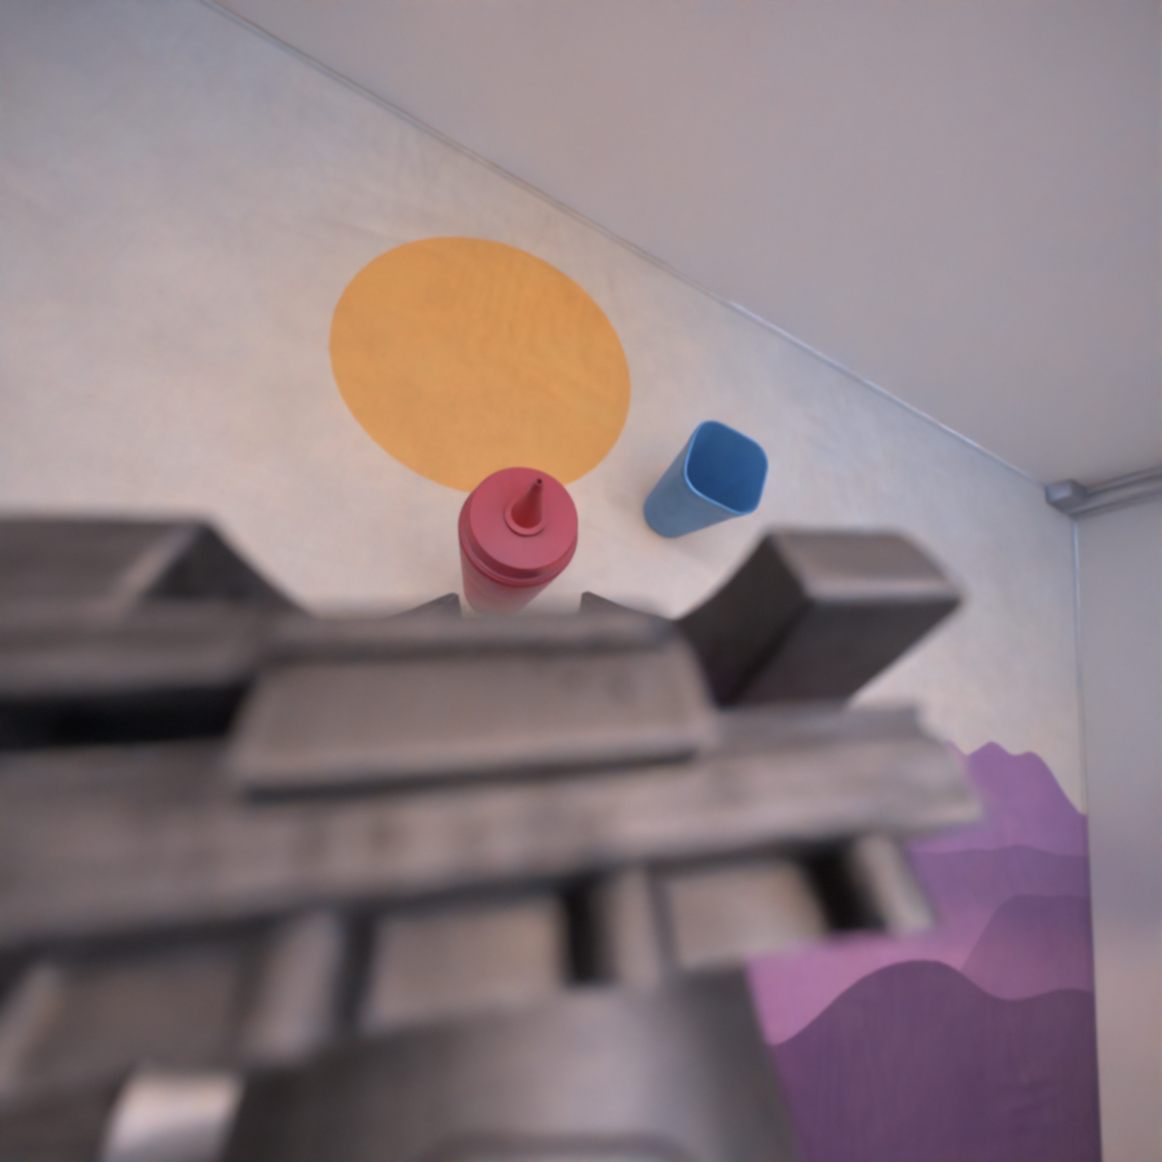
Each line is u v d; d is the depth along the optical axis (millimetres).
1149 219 312
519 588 177
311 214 342
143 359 286
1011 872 420
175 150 320
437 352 350
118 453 271
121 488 268
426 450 331
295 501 296
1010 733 458
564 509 171
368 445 319
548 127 366
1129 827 437
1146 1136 368
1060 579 540
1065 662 510
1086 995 417
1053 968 411
